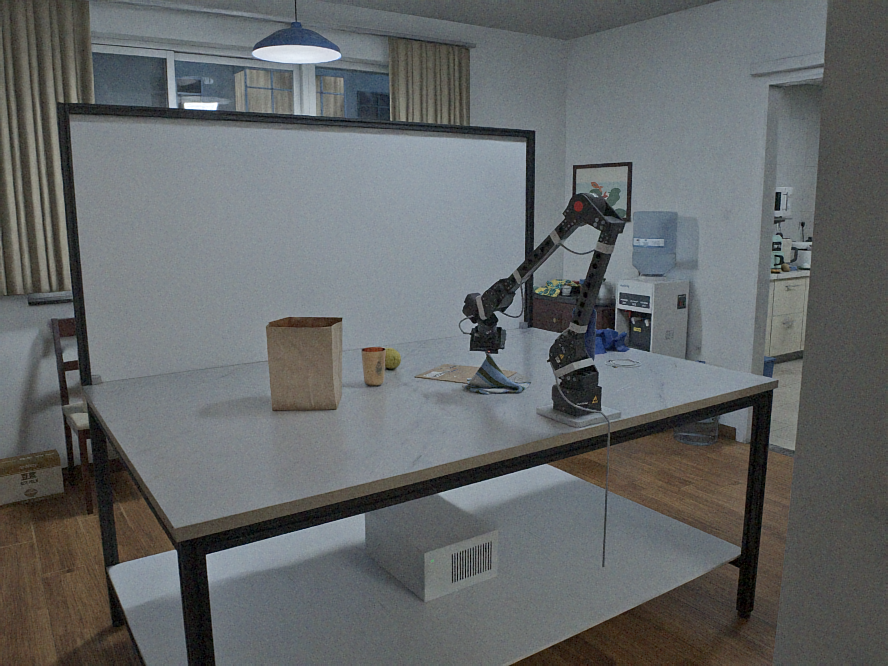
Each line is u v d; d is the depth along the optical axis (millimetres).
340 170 2694
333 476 1509
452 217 3007
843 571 437
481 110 4823
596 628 2405
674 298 4378
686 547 2483
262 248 2568
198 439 1749
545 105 5120
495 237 3149
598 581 2266
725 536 3062
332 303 2754
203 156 2405
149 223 2339
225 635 1983
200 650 1343
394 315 2917
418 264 2947
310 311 2708
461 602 2154
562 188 5320
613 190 4922
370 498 1499
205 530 1296
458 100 4578
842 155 413
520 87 4975
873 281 405
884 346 404
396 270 2892
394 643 1949
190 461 1598
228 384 2289
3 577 2725
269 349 1971
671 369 2458
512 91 4942
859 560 428
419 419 1908
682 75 4357
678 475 3766
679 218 4494
